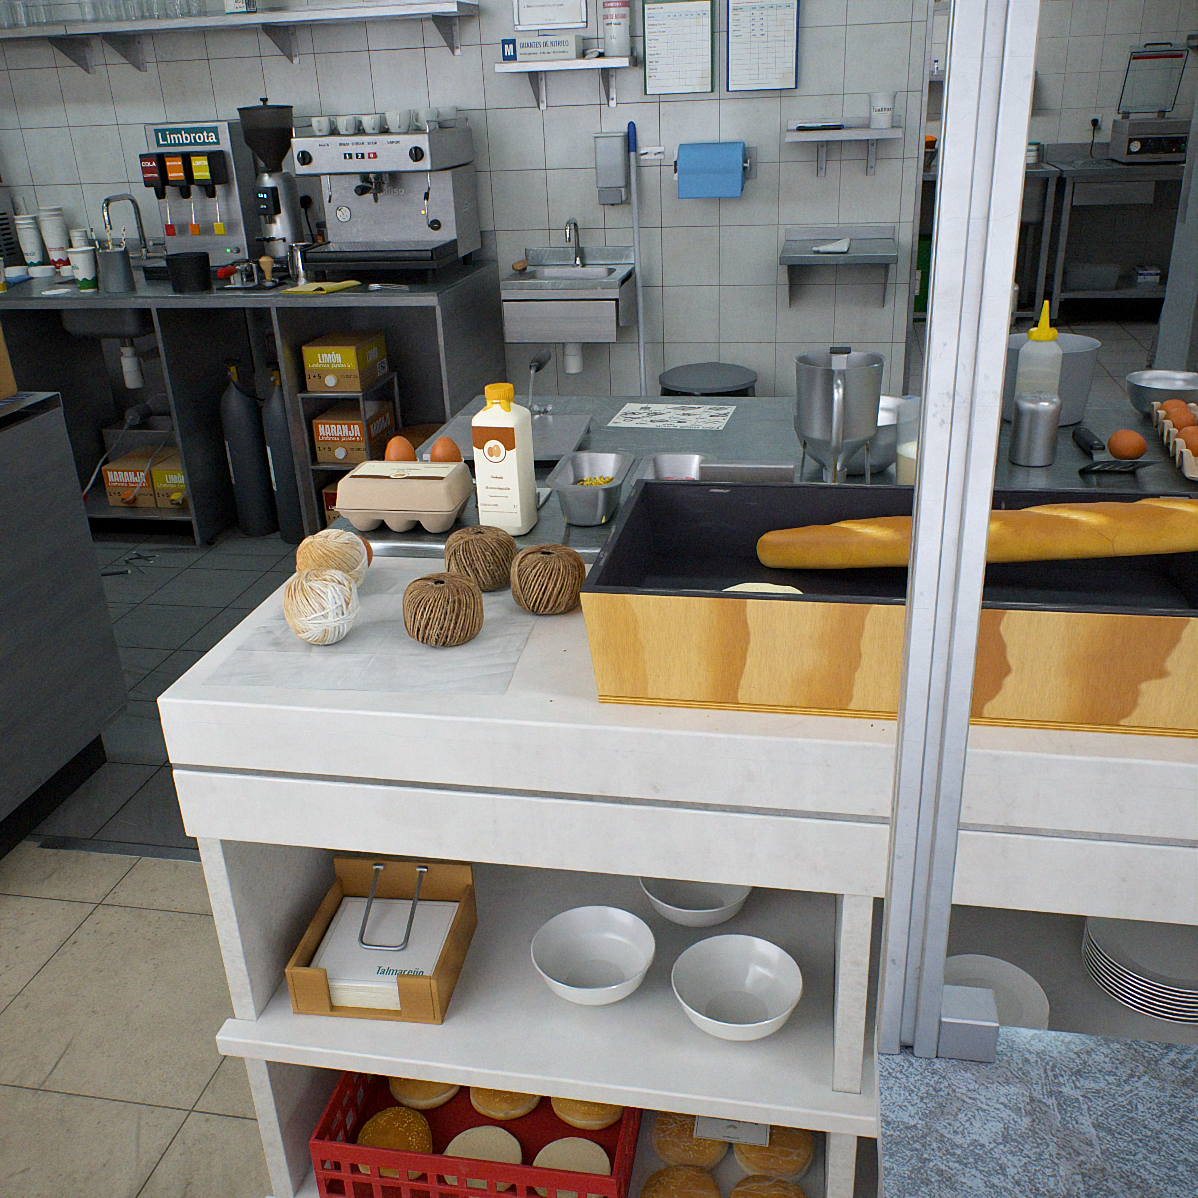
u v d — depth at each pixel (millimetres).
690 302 4127
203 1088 1895
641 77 3862
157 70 4162
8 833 2514
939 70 7209
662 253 4078
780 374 4168
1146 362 6135
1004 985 1357
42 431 2494
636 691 1192
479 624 1345
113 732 2982
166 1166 1759
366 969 1447
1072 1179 731
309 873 1568
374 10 3705
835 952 1462
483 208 4135
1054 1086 798
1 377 2485
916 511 675
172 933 2251
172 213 4149
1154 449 1846
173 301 3756
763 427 2055
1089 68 7053
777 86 3758
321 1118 1531
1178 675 1068
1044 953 1486
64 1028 2031
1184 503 1187
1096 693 1093
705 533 1447
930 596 685
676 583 1381
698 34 3741
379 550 1618
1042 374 1842
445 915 1535
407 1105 1675
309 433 3997
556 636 1358
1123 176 6661
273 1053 1405
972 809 1120
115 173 4347
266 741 1253
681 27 3743
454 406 3784
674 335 4186
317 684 1271
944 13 7090
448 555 1466
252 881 1410
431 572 1550
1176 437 1740
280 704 1235
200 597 3768
